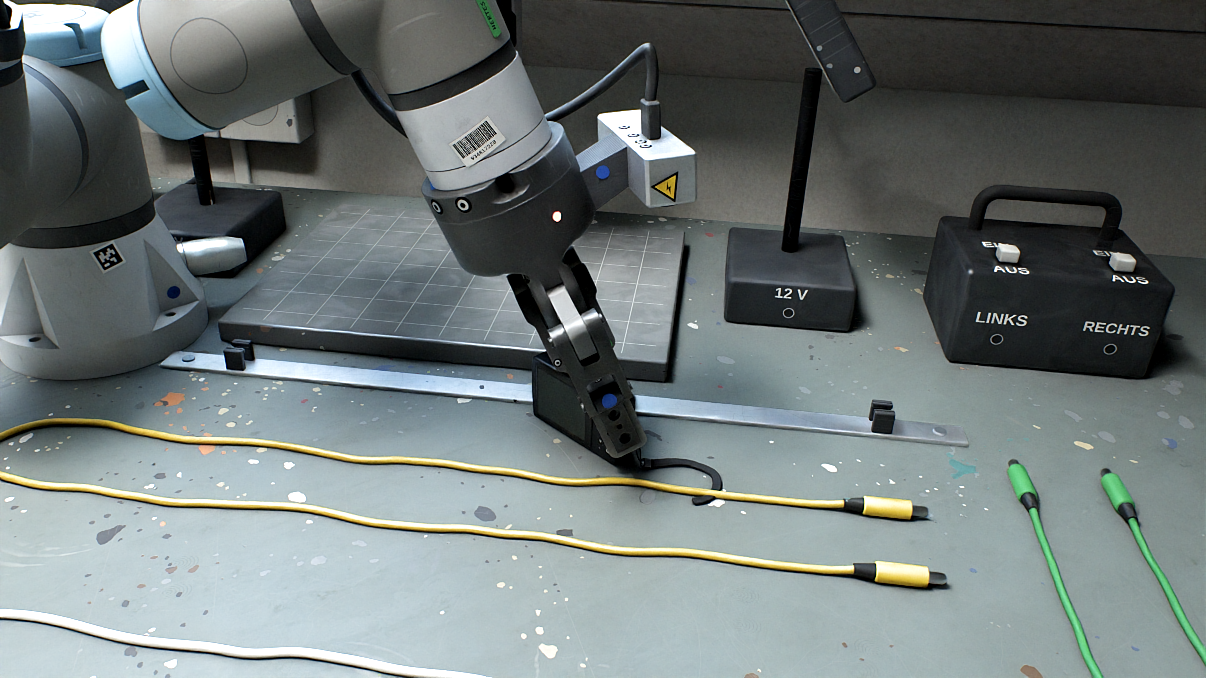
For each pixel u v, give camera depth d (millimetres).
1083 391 611
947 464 536
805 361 633
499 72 413
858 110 899
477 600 432
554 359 476
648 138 451
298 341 623
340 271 696
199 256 636
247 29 390
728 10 802
